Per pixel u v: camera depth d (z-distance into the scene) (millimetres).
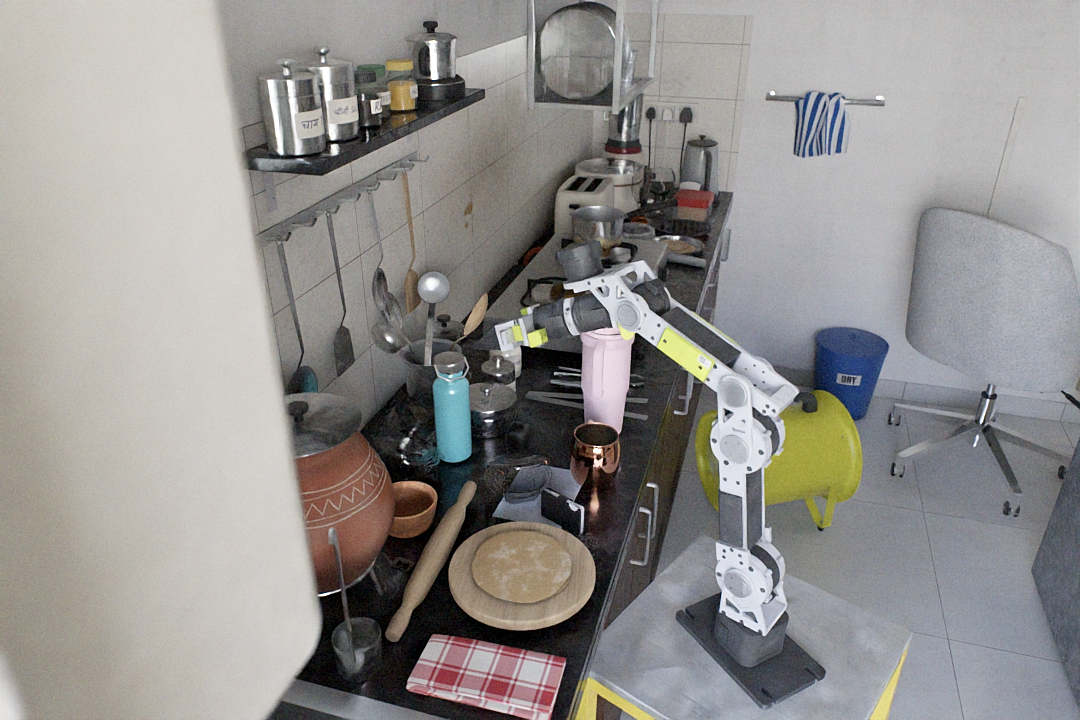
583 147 3222
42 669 269
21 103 234
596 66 2396
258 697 400
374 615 1223
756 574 1173
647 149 3312
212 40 306
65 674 279
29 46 234
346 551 1132
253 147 1213
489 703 1068
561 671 1110
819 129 3018
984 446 2895
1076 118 2838
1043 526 2718
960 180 3031
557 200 2610
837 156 3119
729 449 1111
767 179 3233
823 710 1172
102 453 281
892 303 3306
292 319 1383
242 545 369
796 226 3281
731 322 3545
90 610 286
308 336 1439
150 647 319
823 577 2499
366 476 1157
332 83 1206
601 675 1227
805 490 2575
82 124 255
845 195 3173
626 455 1603
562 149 2920
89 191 261
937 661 2209
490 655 1132
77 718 287
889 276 3262
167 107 289
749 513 1163
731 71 3088
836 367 3204
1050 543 2314
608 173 2845
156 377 301
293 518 409
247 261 345
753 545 1193
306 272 1405
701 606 1341
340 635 1132
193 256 312
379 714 1064
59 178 249
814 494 2619
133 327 287
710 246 2701
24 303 244
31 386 250
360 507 1137
